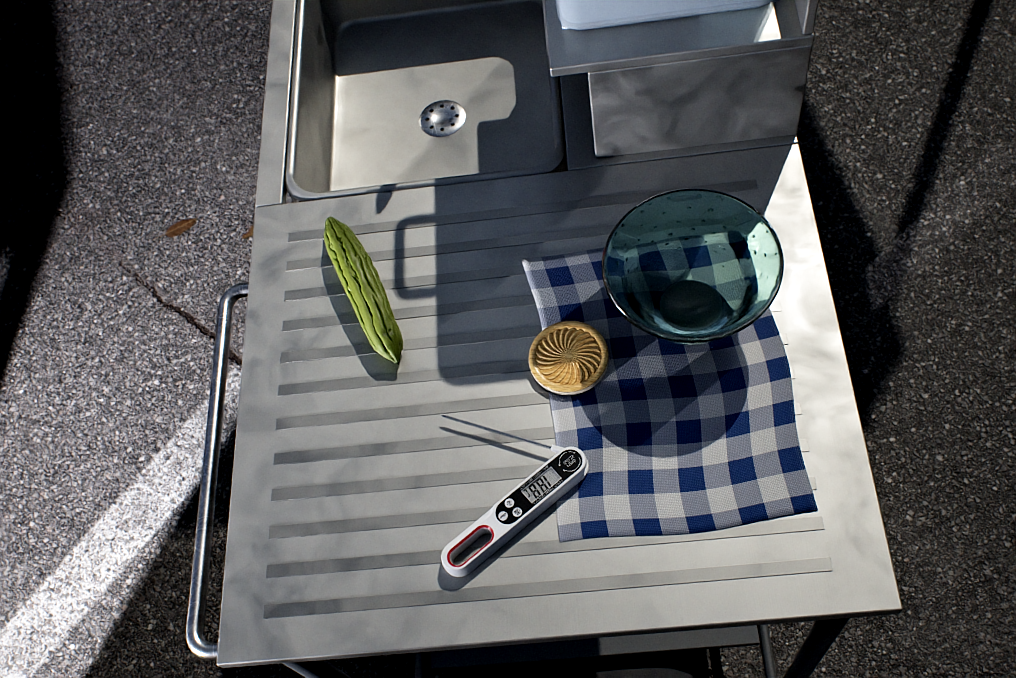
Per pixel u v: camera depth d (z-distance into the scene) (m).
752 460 0.905
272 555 0.919
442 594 0.884
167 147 2.311
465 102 1.297
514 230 1.049
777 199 1.028
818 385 0.931
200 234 2.186
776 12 0.956
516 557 0.891
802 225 1.011
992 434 1.779
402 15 1.378
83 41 2.501
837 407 0.919
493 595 0.878
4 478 1.972
